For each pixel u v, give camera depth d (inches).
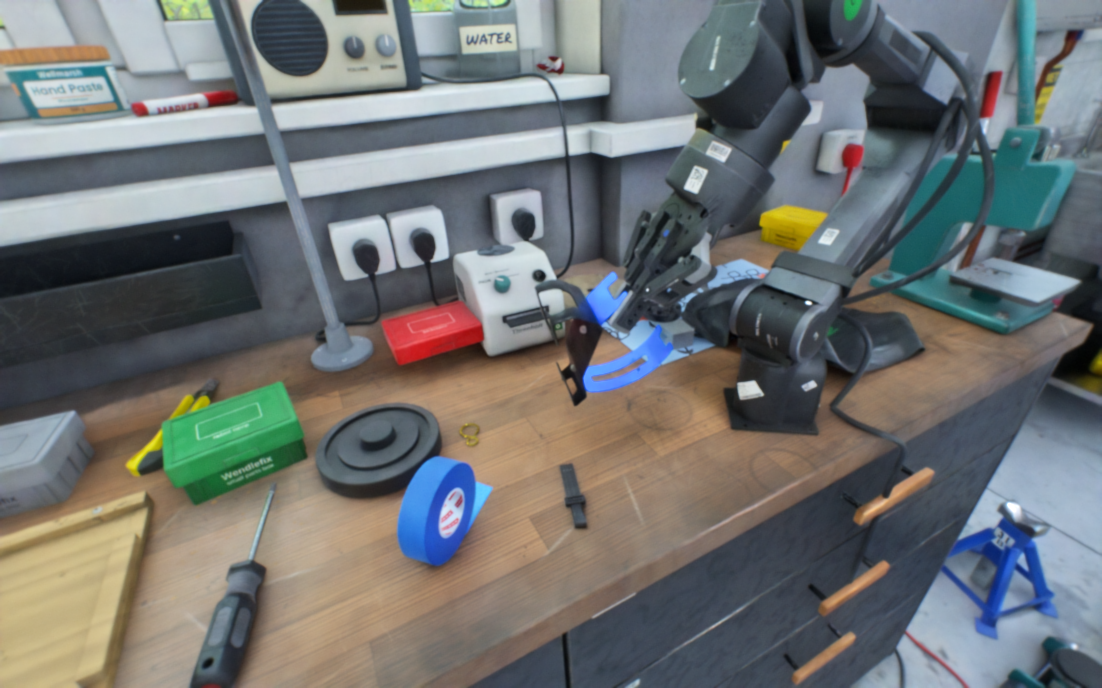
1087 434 72.95
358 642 15.52
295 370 29.15
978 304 30.14
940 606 52.79
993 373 25.45
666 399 25.03
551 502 19.83
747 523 19.48
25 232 23.10
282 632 15.92
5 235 22.83
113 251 26.59
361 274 31.45
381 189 31.44
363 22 27.86
